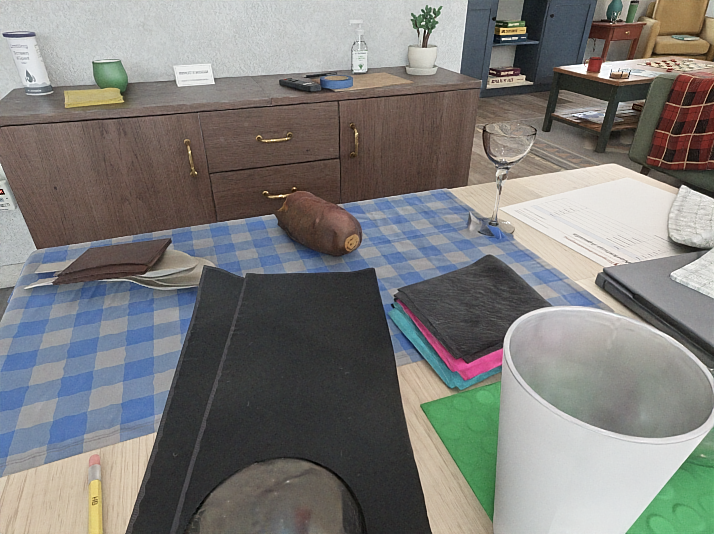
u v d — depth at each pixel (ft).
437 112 5.527
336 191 5.584
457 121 5.676
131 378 1.387
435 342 1.418
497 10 13.851
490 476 1.107
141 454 1.172
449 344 1.360
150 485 1.097
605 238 2.097
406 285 1.791
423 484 1.099
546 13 14.490
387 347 1.471
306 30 5.884
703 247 1.864
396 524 1.008
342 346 1.484
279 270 1.885
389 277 1.838
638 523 1.018
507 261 1.937
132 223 4.963
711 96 7.015
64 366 1.432
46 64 5.188
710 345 1.401
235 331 1.549
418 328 1.509
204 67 5.338
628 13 15.412
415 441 1.198
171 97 4.807
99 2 5.081
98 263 1.713
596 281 1.779
